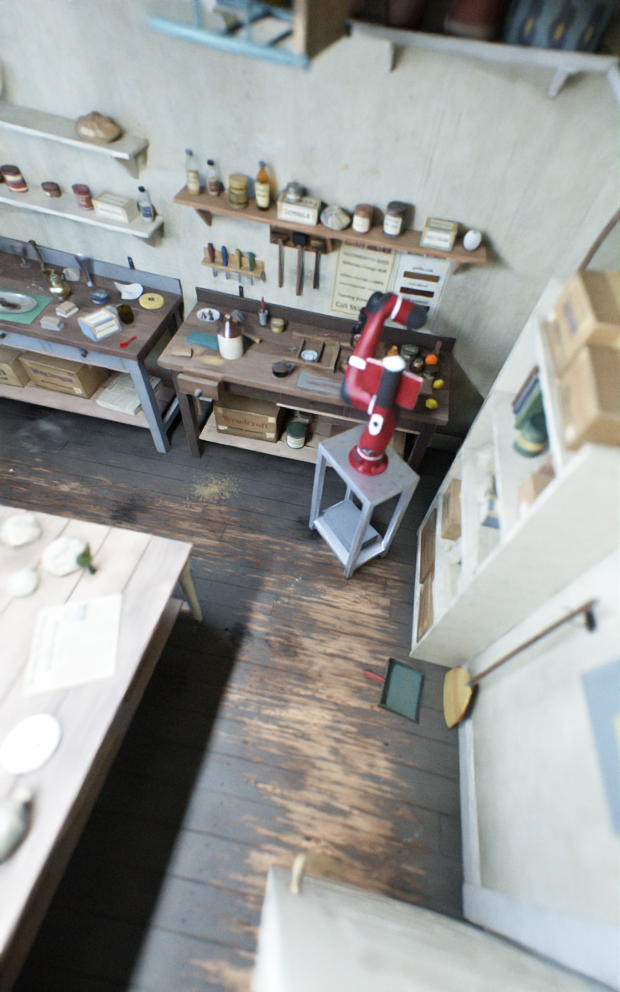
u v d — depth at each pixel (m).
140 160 2.385
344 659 2.465
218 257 2.660
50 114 2.323
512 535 1.429
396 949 0.741
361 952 0.678
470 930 1.652
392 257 2.474
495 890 1.754
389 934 0.945
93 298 2.704
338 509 2.770
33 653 1.611
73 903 1.862
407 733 2.286
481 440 2.223
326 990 0.420
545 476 1.542
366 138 2.118
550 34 1.617
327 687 2.372
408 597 2.723
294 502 3.075
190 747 2.169
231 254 2.630
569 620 1.431
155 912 1.861
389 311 1.931
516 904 1.566
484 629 2.023
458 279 2.504
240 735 2.212
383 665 2.467
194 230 2.588
